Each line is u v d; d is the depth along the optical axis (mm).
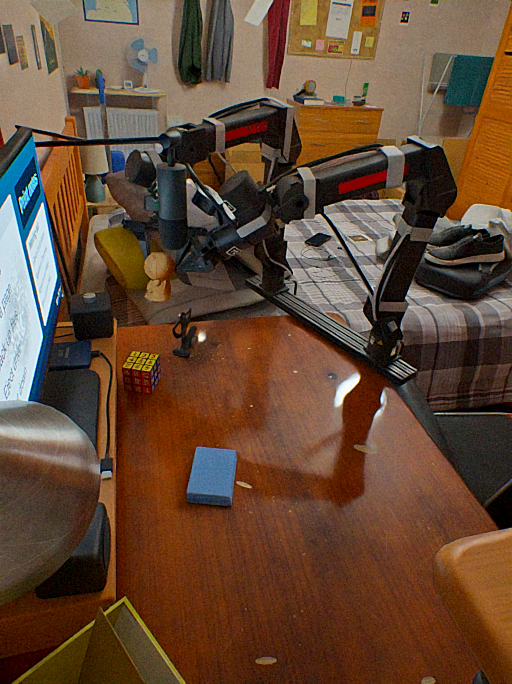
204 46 3915
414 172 777
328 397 932
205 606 581
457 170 4024
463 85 4126
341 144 4238
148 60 3700
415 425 882
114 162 2873
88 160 2391
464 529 699
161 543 647
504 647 181
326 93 4365
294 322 1165
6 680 502
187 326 1051
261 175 3892
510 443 1249
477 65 4054
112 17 3654
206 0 3742
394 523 699
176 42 3851
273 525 682
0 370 448
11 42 1419
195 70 3893
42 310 659
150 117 4028
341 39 4129
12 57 1417
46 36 2116
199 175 4044
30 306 590
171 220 756
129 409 864
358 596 604
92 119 3928
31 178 658
